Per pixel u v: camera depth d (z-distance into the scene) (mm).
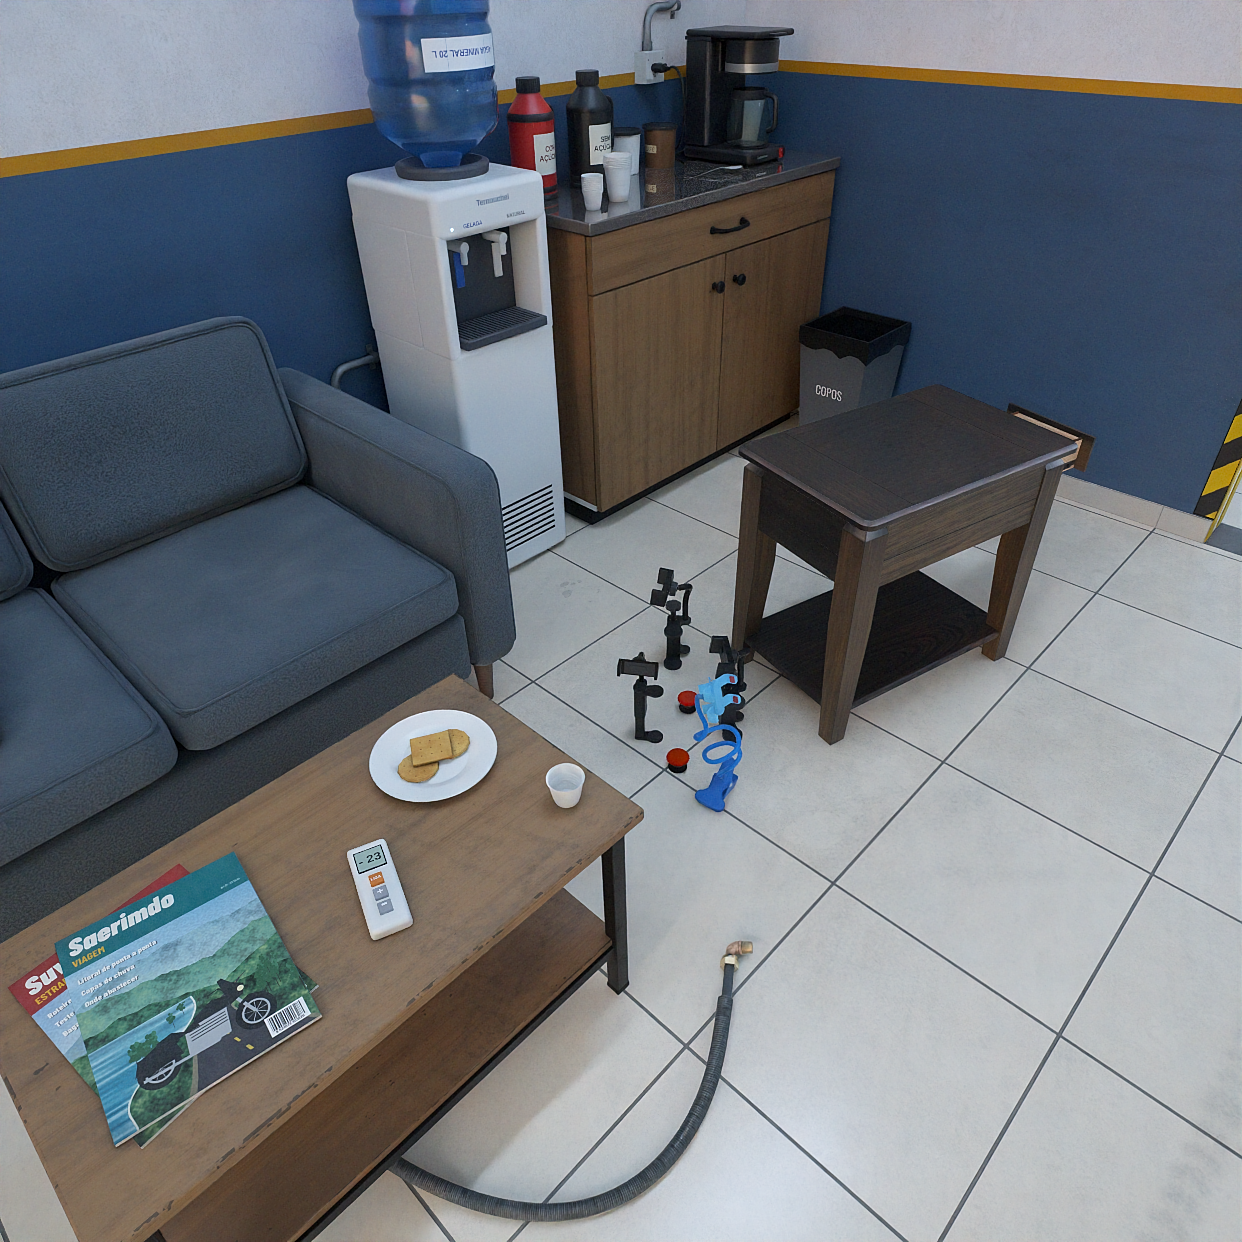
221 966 1004
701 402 2652
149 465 1683
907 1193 1197
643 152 2639
